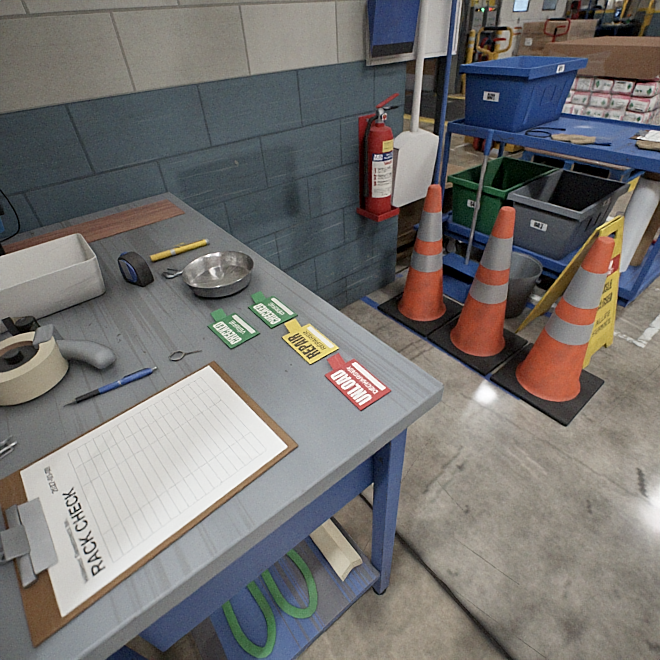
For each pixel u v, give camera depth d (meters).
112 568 0.400
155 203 1.242
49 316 0.779
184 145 1.323
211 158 1.401
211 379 0.610
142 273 0.831
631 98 3.203
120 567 0.401
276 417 0.551
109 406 0.583
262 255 1.743
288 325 0.698
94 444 0.524
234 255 0.867
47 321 0.765
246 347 0.673
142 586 0.391
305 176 1.688
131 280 0.848
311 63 1.464
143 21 1.095
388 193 1.847
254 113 1.420
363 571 1.013
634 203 1.714
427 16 1.617
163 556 0.413
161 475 0.483
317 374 0.614
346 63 1.554
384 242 2.230
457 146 4.819
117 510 0.450
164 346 0.686
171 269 0.879
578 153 1.746
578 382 1.695
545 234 2.083
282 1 1.298
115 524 0.437
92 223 1.141
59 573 0.398
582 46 3.278
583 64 2.044
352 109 1.674
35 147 1.079
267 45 1.335
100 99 1.120
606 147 1.759
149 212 1.184
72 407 0.585
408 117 6.299
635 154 1.662
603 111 3.397
